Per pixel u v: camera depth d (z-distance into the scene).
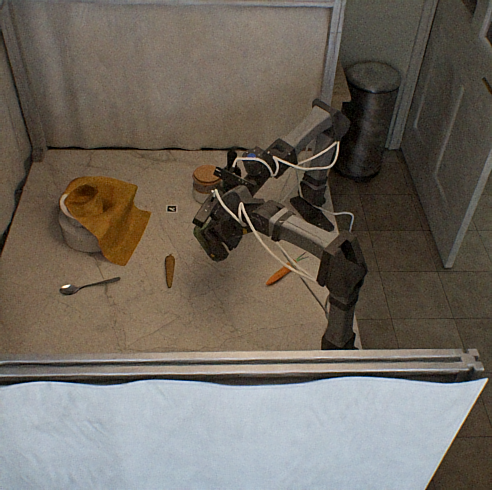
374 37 3.338
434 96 3.304
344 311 1.478
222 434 1.027
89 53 2.098
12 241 2.006
